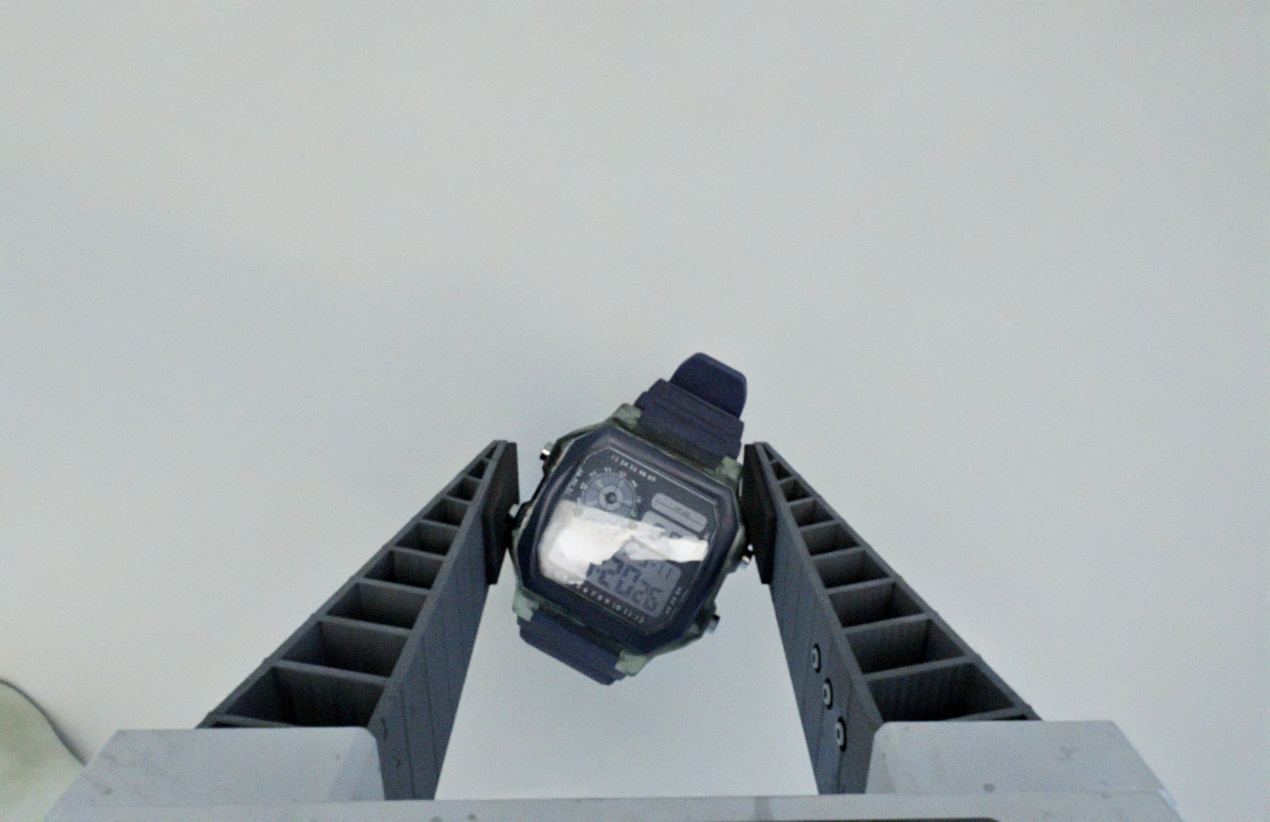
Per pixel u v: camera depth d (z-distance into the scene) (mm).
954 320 244
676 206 236
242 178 222
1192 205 257
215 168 222
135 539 213
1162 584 246
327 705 95
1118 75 257
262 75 225
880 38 248
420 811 60
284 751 76
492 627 222
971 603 239
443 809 60
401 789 92
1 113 216
